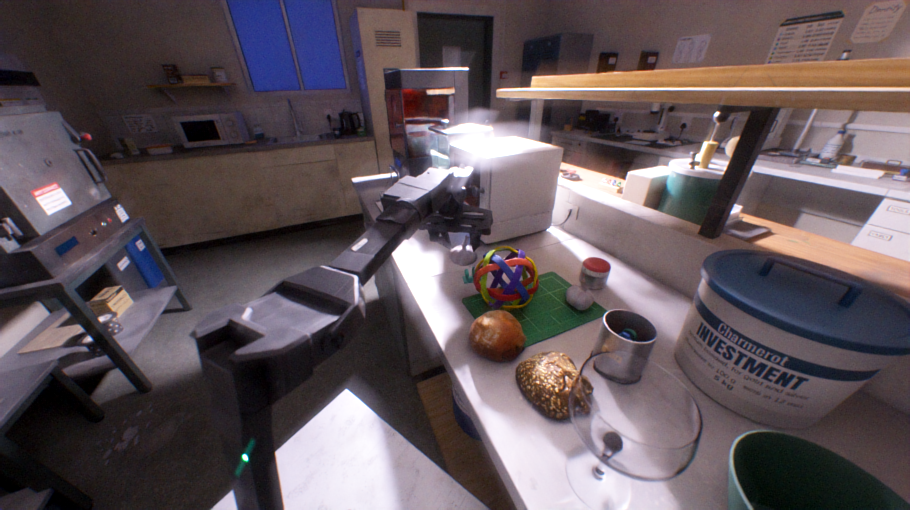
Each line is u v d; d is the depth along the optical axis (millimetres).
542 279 733
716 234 628
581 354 532
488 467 1127
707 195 790
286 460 538
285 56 2944
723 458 379
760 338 372
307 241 2947
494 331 509
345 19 2922
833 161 1709
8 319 1522
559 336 571
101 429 1331
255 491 242
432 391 1416
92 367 1370
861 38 1690
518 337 513
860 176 1547
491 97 3868
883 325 334
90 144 2364
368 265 310
